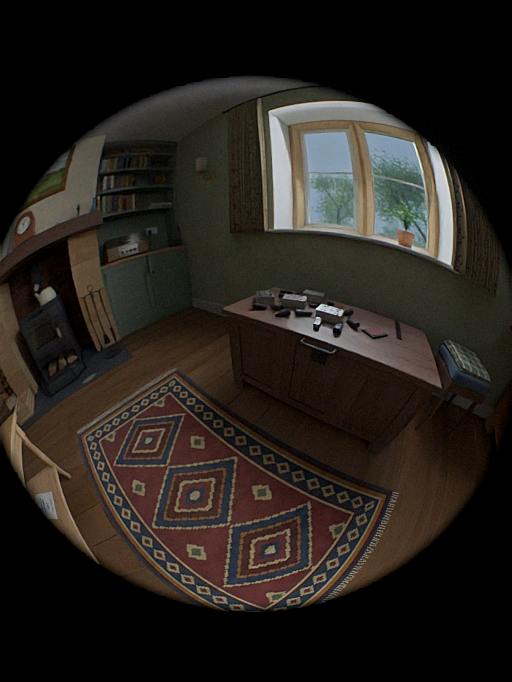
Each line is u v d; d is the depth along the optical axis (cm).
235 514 43.1
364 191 75.4
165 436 71.2
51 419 59.6
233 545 31.6
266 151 74.6
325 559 22.0
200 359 124.2
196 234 158.0
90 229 83.4
